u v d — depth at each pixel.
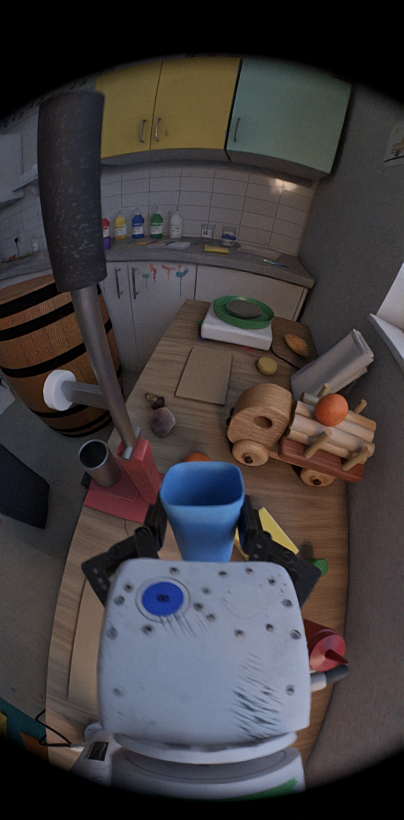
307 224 0.870
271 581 0.095
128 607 0.074
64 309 0.592
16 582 0.632
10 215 0.692
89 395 0.143
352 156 0.276
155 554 0.116
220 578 0.097
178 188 0.786
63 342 0.661
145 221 0.976
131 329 1.135
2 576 0.619
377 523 0.303
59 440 1.132
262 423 0.361
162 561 0.105
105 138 0.323
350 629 0.242
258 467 0.433
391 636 0.155
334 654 0.113
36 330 0.558
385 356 0.355
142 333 1.153
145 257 0.751
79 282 0.068
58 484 0.987
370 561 0.283
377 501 0.321
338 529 0.371
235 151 0.446
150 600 0.079
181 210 0.914
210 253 0.766
